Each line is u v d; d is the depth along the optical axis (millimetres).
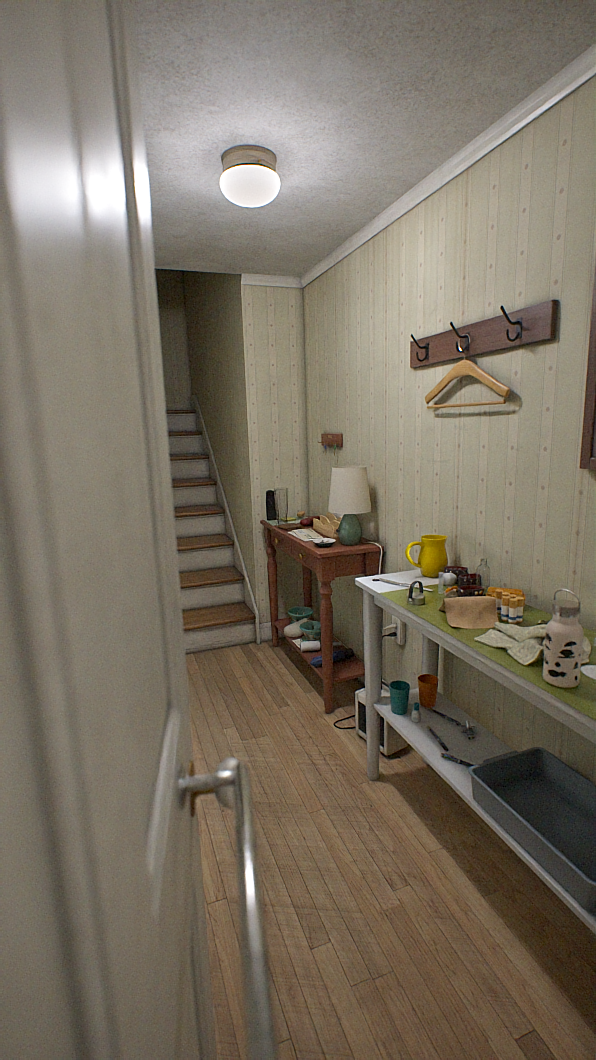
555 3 1076
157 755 412
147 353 470
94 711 205
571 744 1491
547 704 1126
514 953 1344
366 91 1342
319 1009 1228
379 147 1617
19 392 152
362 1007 1230
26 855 147
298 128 1500
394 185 1879
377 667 1916
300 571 3362
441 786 1966
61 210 202
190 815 589
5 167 148
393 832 1753
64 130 215
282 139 1555
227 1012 1228
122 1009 220
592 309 1267
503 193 1530
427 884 1552
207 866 1639
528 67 1270
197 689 2755
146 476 440
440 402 1912
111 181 355
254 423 3087
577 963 1314
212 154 1628
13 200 151
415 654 2251
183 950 447
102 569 234
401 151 1645
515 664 1191
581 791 1382
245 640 3314
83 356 223
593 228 1271
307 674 2883
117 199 376
